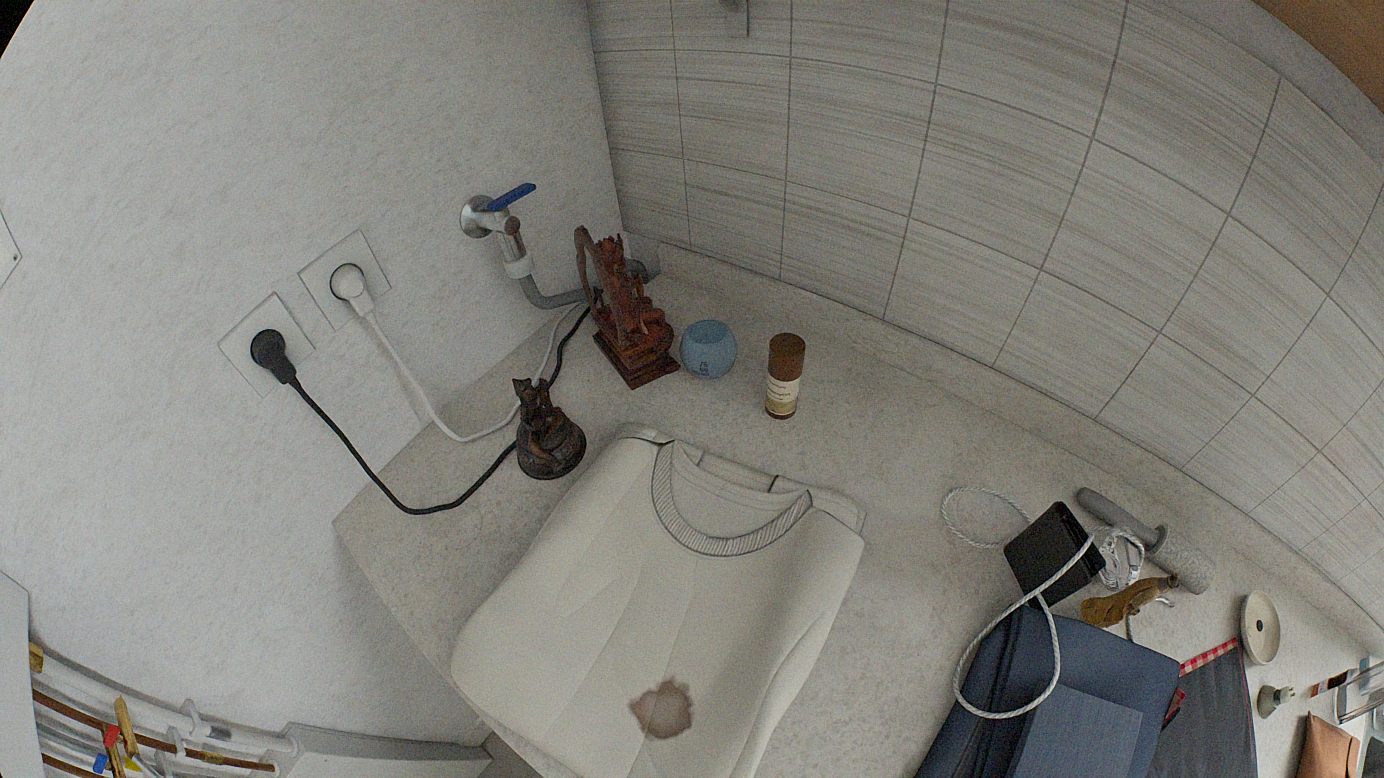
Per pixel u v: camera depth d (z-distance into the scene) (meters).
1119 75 0.209
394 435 0.522
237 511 0.344
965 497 0.465
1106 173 0.276
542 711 0.313
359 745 0.567
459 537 0.461
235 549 0.348
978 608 0.388
